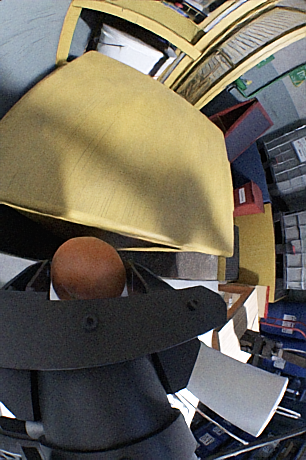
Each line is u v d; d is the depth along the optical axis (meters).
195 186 0.293
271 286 1.413
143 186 0.222
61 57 0.206
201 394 0.160
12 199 0.120
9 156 0.115
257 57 0.369
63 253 0.084
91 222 0.177
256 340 0.480
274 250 1.484
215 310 0.053
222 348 0.454
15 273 0.132
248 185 1.591
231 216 0.362
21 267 0.138
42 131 0.140
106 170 0.190
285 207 1.945
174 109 0.305
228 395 0.130
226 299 1.704
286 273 1.336
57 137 0.152
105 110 0.198
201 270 1.564
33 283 0.058
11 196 0.119
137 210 0.210
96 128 0.186
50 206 0.146
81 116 0.173
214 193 0.331
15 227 0.465
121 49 0.244
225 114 0.977
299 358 0.247
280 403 1.319
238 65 0.470
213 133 0.397
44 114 0.140
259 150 1.890
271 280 1.432
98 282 0.083
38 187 0.138
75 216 0.164
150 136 0.245
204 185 0.312
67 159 0.160
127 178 0.208
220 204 0.339
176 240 0.245
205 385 0.165
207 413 1.372
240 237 1.950
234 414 0.103
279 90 1.029
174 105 0.310
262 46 0.323
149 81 0.275
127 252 1.126
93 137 0.183
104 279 0.086
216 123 1.164
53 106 0.147
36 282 0.062
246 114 0.806
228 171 0.399
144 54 0.267
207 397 0.149
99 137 0.188
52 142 0.149
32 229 0.687
